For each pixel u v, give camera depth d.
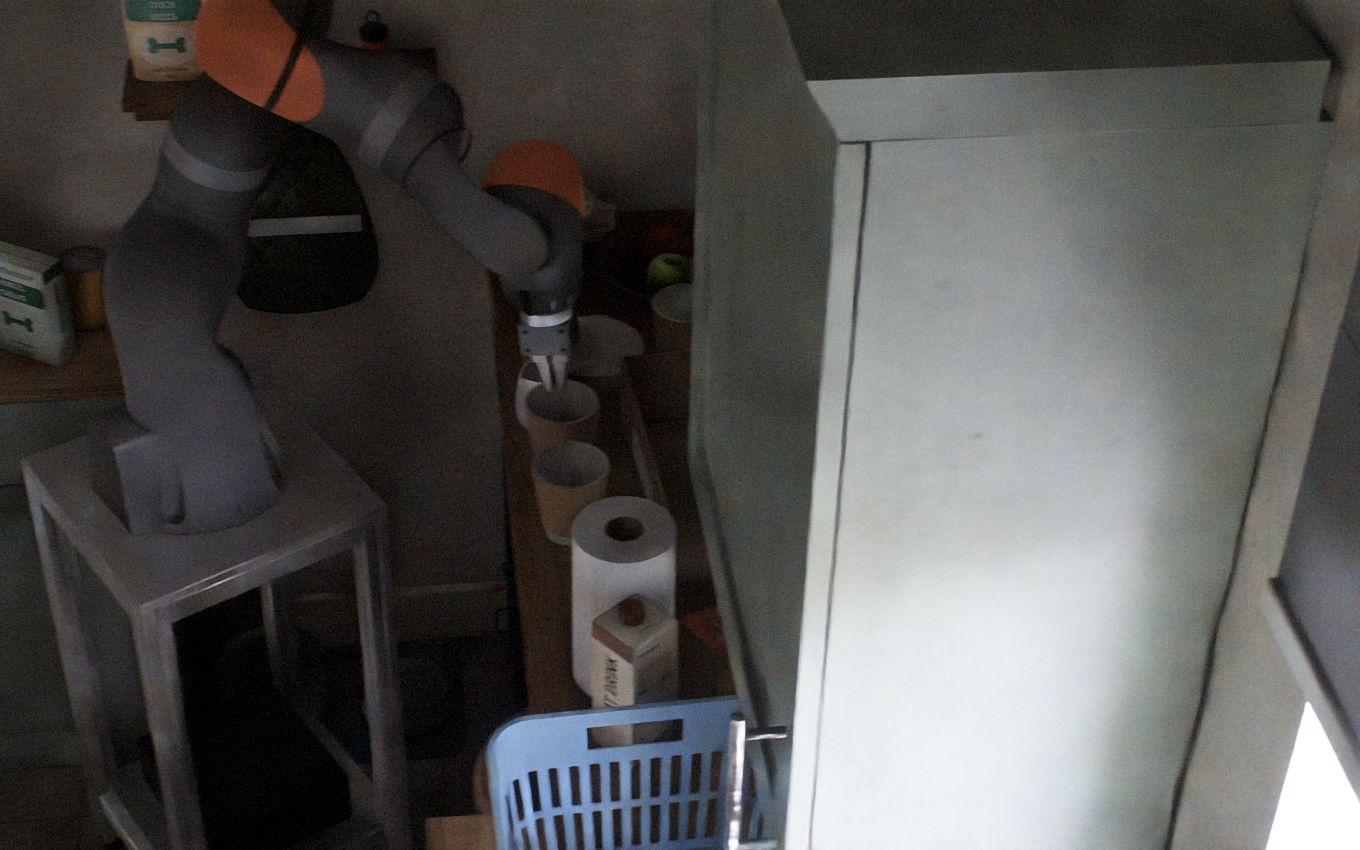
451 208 2.641
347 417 3.791
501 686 4.015
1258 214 1.439
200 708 3.949
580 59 3.432
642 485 2.992
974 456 1.533
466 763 3.861
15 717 3.695
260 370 3.708
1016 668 1.667
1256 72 1.373
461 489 3.921
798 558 1.611
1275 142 1.406
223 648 4.055
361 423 3.803
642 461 2.966
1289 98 1.388
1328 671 1.421
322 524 3.101
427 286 3.650
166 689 3.074
